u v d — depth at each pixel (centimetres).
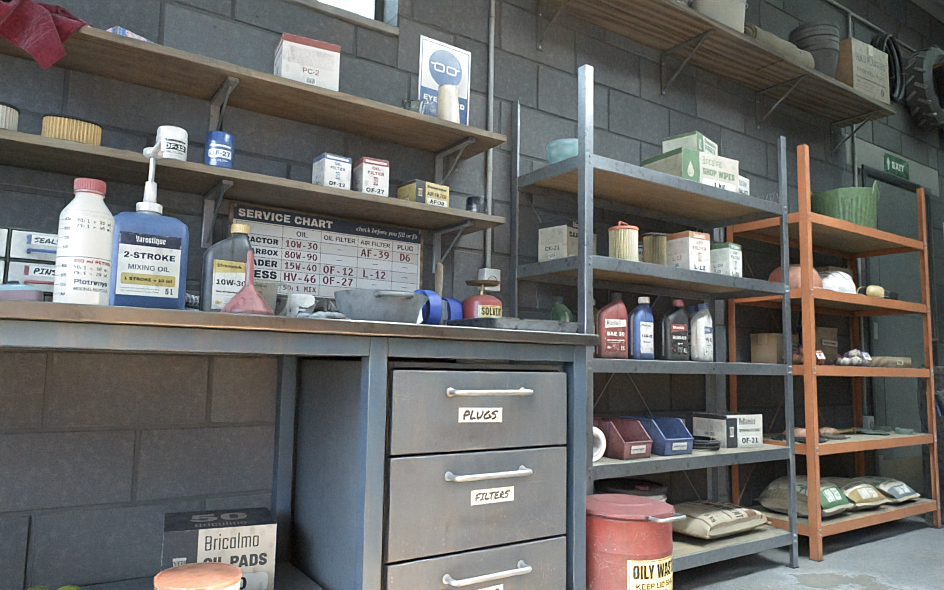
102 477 170.6
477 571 155.8
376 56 224.9
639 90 300.1
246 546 159.6
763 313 340.5
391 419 146.5
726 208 286.4
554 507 170.2
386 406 148.5
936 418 353.5
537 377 170.3
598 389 271.5
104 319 113.4
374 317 161.3
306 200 192.6
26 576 160.6
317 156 210.4
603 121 284.9
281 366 192.7
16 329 108.5
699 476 302.9
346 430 165.8
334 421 172.6
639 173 232.6
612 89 290.2
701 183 251.8
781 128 362.7
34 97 168.4
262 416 194.7
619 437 225.1
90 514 168.5
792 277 307.7
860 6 424.9
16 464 160.7
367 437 141.9
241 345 128.5
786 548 296.4
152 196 149.5
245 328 126.8
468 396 158.0
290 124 206.1
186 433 182.6
